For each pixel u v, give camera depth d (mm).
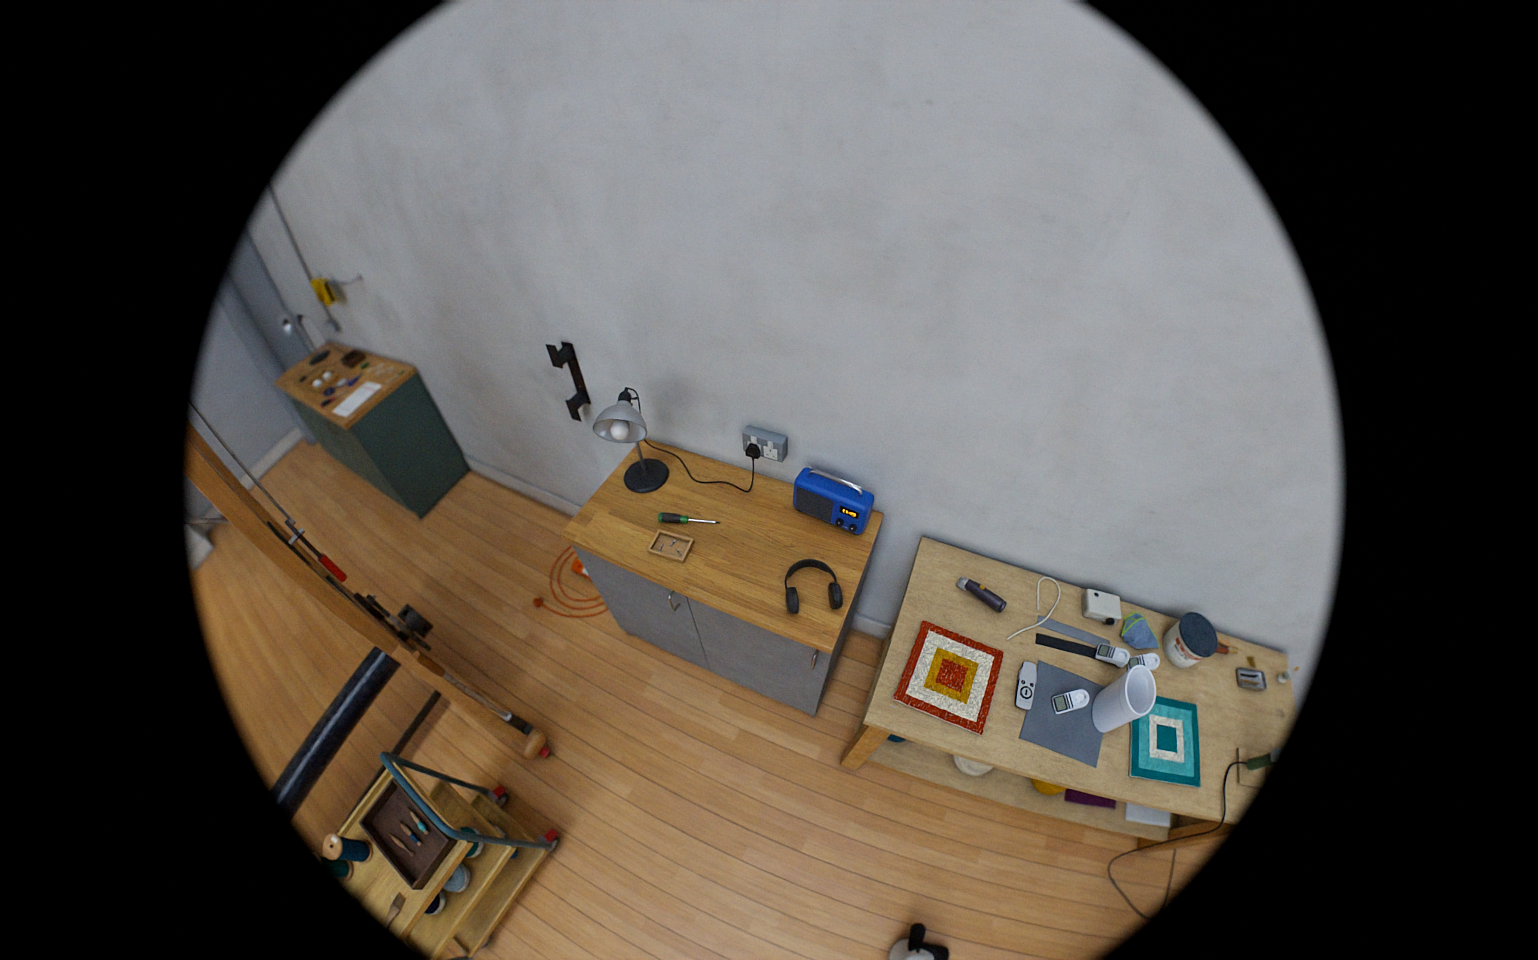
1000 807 1641
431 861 932
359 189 1518
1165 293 757
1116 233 735
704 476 1744
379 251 1780
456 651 2157
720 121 913
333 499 2906
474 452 2867
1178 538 1121
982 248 894
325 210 1726
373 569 2488
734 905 1443
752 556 1504
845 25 673
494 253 1499
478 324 1848
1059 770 1033
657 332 1468
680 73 853
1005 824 1589
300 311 2804
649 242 1233
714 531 1574
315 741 1233
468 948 1135
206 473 660
